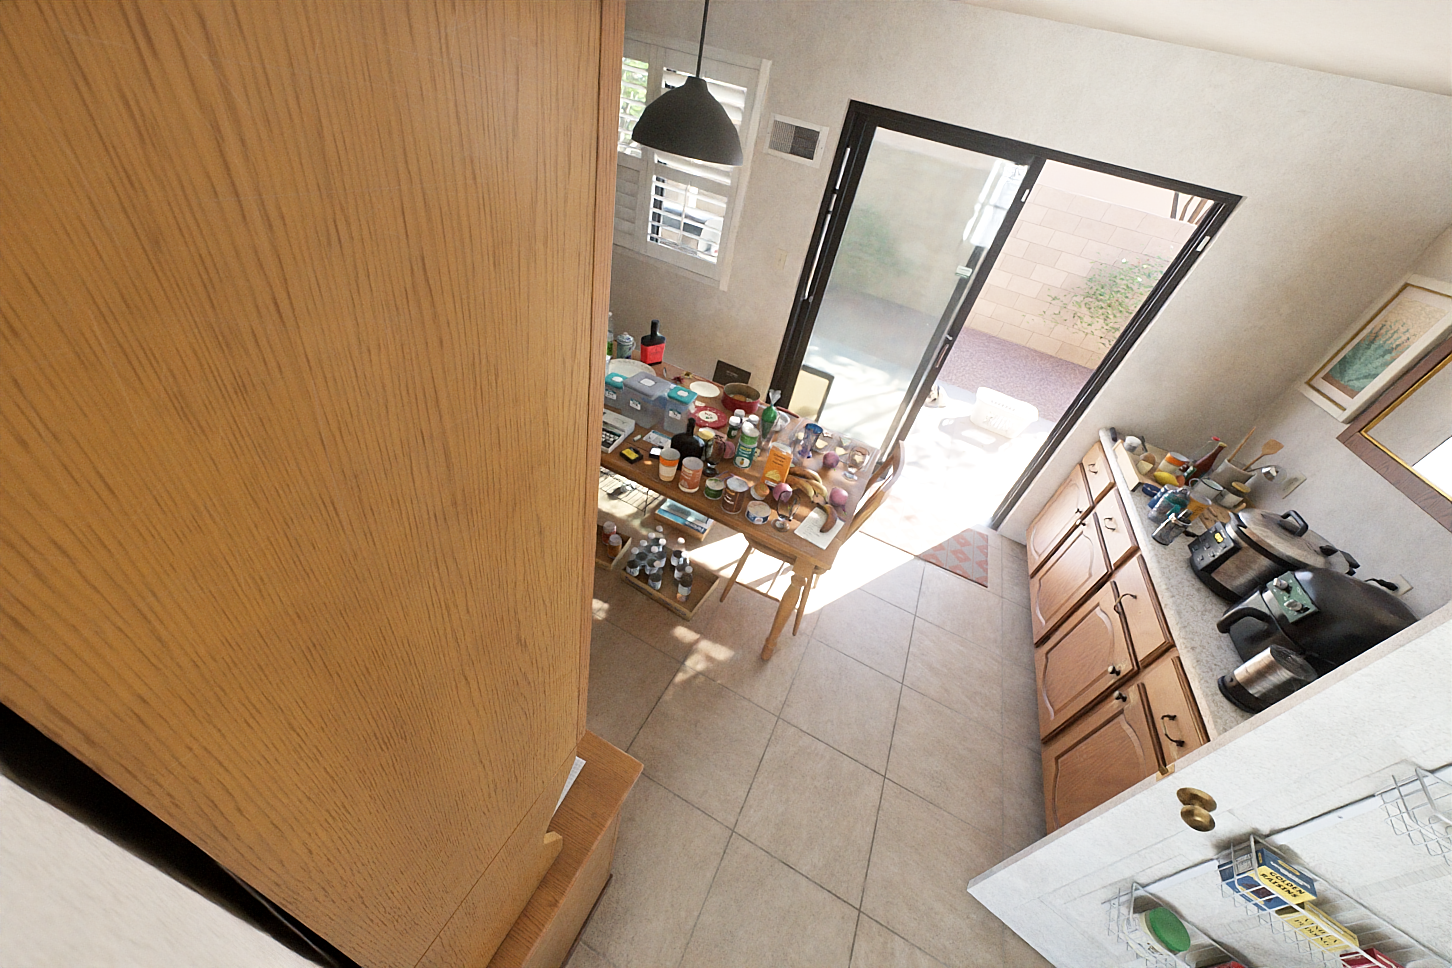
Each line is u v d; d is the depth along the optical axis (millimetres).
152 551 167
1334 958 997
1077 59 2149
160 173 134
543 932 810
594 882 1244
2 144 111
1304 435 2175
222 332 159
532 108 227
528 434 321
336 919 352
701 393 2481
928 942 1567
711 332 3531
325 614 239
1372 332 2056
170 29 125
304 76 152
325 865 316
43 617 149
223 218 149
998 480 3940
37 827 137
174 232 141
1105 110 2189
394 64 172
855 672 2287
